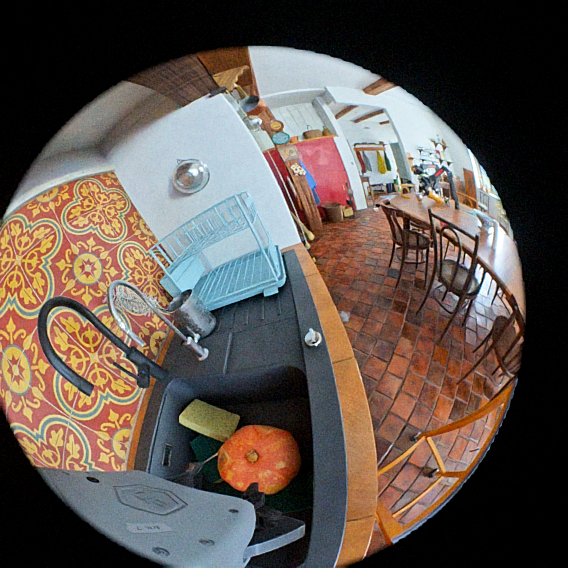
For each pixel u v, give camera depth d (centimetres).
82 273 31.4
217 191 54.1
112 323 40.2
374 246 179.1
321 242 243.1
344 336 30.1
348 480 12.4
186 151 40.2
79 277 30.2
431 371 64.4
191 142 37.4
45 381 13.7
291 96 106.8
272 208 58.9
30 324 12.5
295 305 41.3
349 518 6.8
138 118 20.3
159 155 39.2
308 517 16.0
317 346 29.9
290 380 36.5
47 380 14.4
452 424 17.9
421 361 73.5
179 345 51.4
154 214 58.9
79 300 29.8
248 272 64.8
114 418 29.7
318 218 271.5
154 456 26.2
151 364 39.7
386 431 60.2
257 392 42.2
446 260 60.8
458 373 47.0
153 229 64.1
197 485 30.1
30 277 12.4
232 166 46.7
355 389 22.4
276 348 36.0
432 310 88.4
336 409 21.1
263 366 34.1
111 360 36.5
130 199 51.2
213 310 58.5
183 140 36.1
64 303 18.5
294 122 184.9
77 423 18.0
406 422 56.2
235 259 72.9
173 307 48.4
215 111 27.4
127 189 47.4
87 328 31.3
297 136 197.9
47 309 12.5
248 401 47.6
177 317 43.2
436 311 85.0
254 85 63.7
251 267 67.0
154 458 25.8
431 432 29.9
